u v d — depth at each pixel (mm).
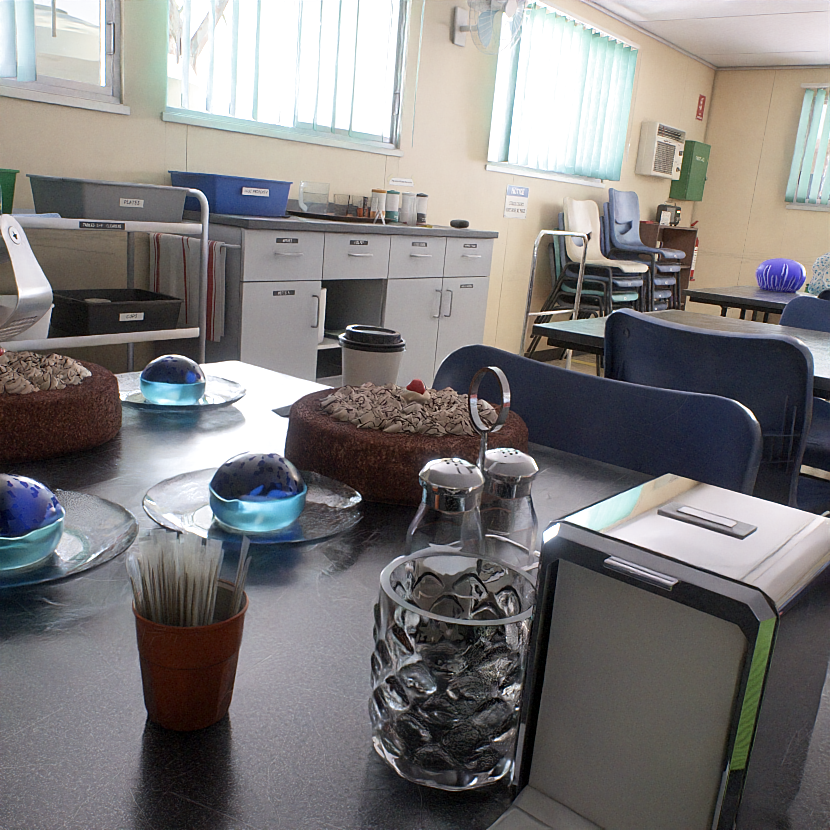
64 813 362
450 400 884
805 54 6351
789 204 6974
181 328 2951
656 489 398
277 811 374
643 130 6327
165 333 2775
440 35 4330
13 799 367
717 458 918
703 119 7217
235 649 423
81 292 2863
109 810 366
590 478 893
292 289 3188
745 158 7137
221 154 3439
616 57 5610
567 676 357
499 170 4986
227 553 632
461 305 4081
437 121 4462
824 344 2203
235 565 613
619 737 344
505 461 513
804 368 1569
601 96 5605
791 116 6873
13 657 473
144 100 3120
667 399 980
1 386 799
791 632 314
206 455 855
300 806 379
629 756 342
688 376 1714
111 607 538
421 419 808
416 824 374
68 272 3036
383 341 1011
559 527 346
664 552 323
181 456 845
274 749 415
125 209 2623
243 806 375
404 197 4212
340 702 459
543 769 372
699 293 3626
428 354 3958
